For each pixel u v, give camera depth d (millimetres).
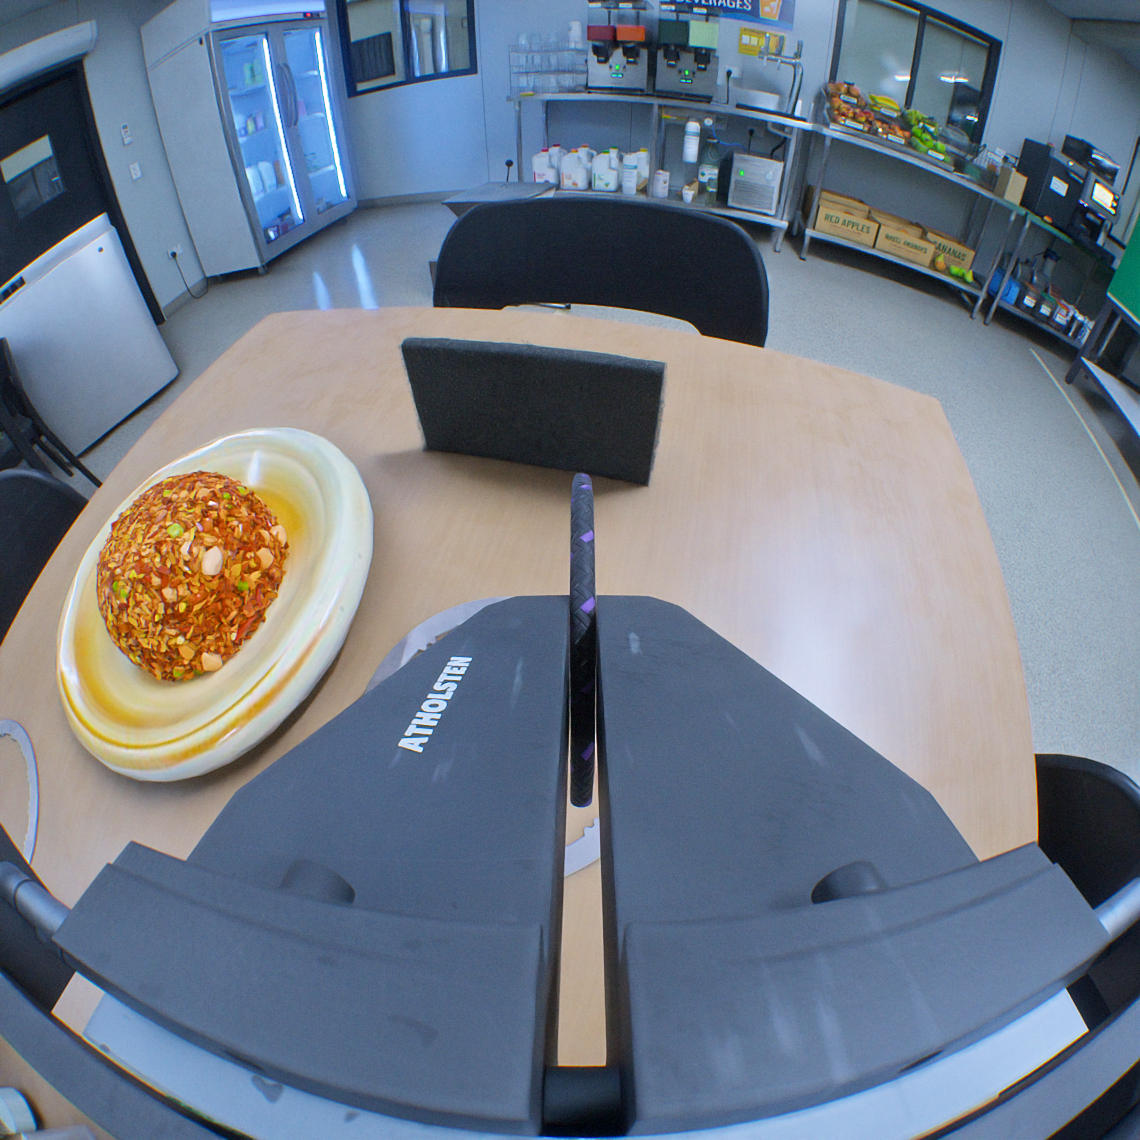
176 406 405
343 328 465
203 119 1509
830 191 2466
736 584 278
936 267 2226
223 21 1024
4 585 323
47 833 163
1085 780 174
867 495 322
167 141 1585
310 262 2597
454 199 1678
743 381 396
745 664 69
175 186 1917
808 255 2608
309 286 2315
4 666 224
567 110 2508
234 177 1886
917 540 299
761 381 398
